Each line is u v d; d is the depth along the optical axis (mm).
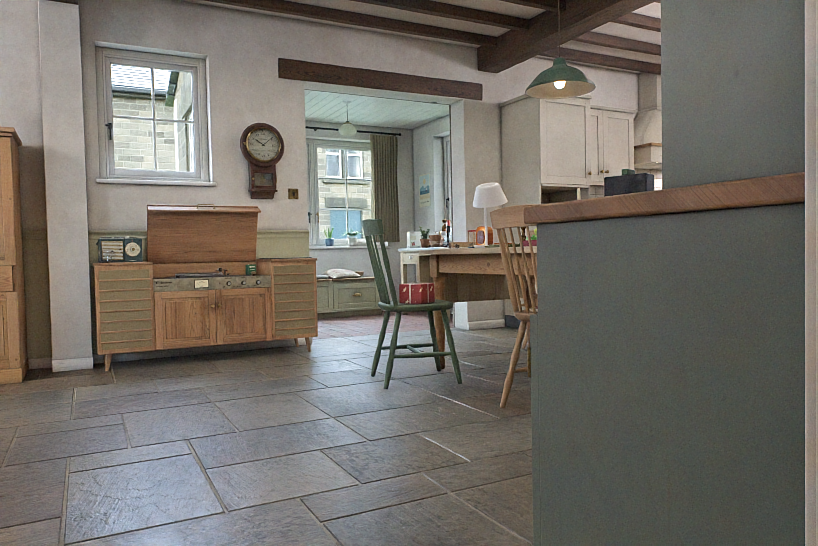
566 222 835
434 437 2502
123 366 4329
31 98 4284
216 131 4856
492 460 2211
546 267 874
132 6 4564
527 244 3092
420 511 1787
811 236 443
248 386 3567
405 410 2944
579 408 824
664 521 707
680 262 676
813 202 441
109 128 4605
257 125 4909
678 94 671
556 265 855
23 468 2233
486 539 1603
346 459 2256
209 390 3482
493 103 6053
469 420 2744
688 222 666
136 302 4178
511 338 5312
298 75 5139
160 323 4250
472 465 2163
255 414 2930
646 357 722
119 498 1932
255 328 4553
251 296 4539
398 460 2232
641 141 6545
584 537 824
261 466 2201
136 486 2031
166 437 2583
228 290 4455
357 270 7982
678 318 681
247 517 1771
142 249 4616
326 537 1634
